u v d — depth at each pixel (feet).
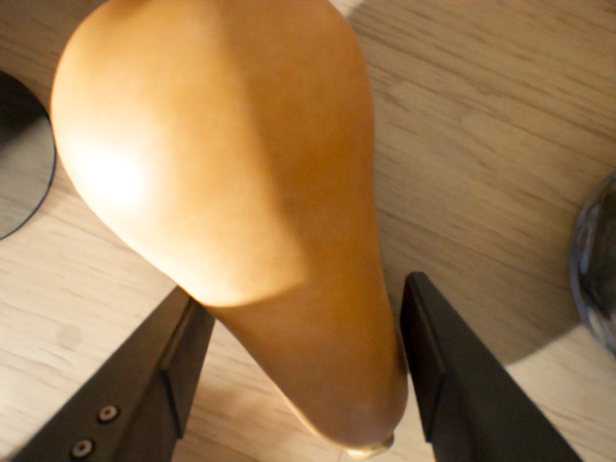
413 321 0.333
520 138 0.430
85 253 0.414
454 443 0.243
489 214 0.424
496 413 0.227
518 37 0.437
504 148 0.429
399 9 0.437
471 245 0.422
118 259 0.414
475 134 0.429
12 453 0.400
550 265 0.422
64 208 0.416
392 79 0.432
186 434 0.404
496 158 0.428
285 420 0.406
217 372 0.408
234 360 0.409
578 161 0.429
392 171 0.425
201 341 0.340
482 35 0.437
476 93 0.432
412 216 0.422
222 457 0.403
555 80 0.435
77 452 0.202
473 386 0.244
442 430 0.266
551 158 0.429
